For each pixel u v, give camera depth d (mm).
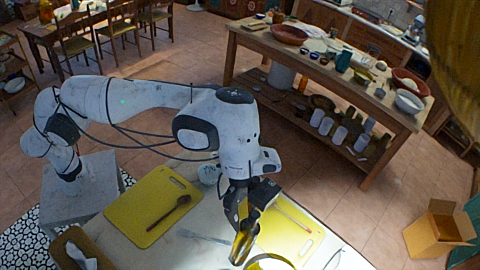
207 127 478
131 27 2706
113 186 1205
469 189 2480
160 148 2398
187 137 512
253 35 1919
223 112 447
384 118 1706
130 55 3151
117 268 910
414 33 2121
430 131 2777
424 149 2680
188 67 3020
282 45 1854
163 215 994
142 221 981
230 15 3755
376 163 2205
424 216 1850
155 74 2934
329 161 2433
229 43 2161
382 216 2203
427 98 1755
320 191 2271
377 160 2224
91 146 2399
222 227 987
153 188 1043
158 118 2575
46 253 1945
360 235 2108
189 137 509
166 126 2526
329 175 2357
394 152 1812
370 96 1635
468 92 89
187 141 521
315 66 1775
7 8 3847
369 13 2361
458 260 1794
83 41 2561
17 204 2120
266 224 995
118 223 975
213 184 1065
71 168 1050
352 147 2266
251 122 459
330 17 2673
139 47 2997
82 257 830
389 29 2377
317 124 2310
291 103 2479
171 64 3045
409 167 2509
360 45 2692
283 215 1014
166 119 2571
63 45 2301
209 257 938
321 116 2219
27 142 829
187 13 3900
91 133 2475
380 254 2044
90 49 3261
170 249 945
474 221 1859
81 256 823
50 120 592
